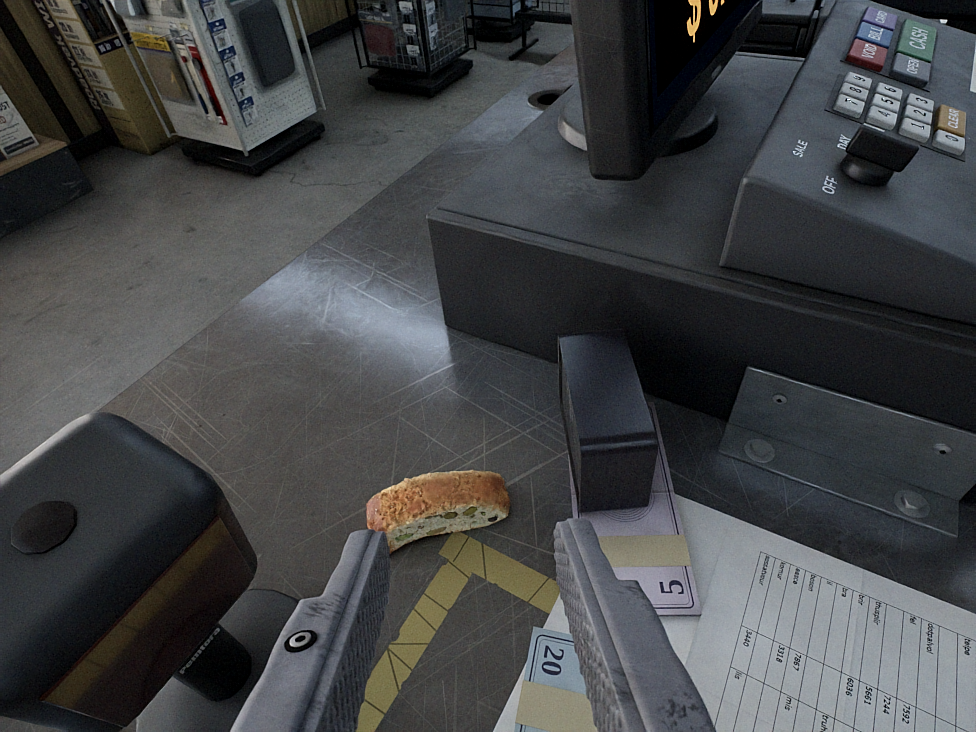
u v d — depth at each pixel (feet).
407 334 1.663
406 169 9.423
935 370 1.032
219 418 1.486
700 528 1.180
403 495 1.176
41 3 9.105
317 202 8.863
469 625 1.081
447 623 1.086
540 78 2.972
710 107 1.635
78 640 0.576
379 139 10.289
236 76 8.647
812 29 2.034
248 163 9.409
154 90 10.154
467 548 1.187
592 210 1.374
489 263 1.414
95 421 0.693
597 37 1.050
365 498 1.289
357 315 1.739
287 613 1.088
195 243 8.274
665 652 0.404
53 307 7.425
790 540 1.150
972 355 0.984
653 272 1.197
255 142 9.313
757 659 1.004
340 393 1.519
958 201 1.073
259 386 1.557
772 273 1.135
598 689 0.415
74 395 6.276
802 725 0.933
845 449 1.235
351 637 0.444
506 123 2.619
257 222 8.567
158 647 0.709
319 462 1.367
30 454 0.661
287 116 9.695
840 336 1.080
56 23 9.251
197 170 9.909
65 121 10.187
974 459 1.099
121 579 0.602
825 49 1.441
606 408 1.102
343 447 1.393
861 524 1.168
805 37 2.059
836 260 1.057
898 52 1.463
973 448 1.085
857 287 1.071
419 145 10.011
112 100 9.891
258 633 1.054
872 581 1.084
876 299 1.068
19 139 8.792
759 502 1.217
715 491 1.242
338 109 11.376
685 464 1.294
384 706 0.996
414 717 0.981
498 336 1.582
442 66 11.386
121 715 0.710
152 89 10.120
